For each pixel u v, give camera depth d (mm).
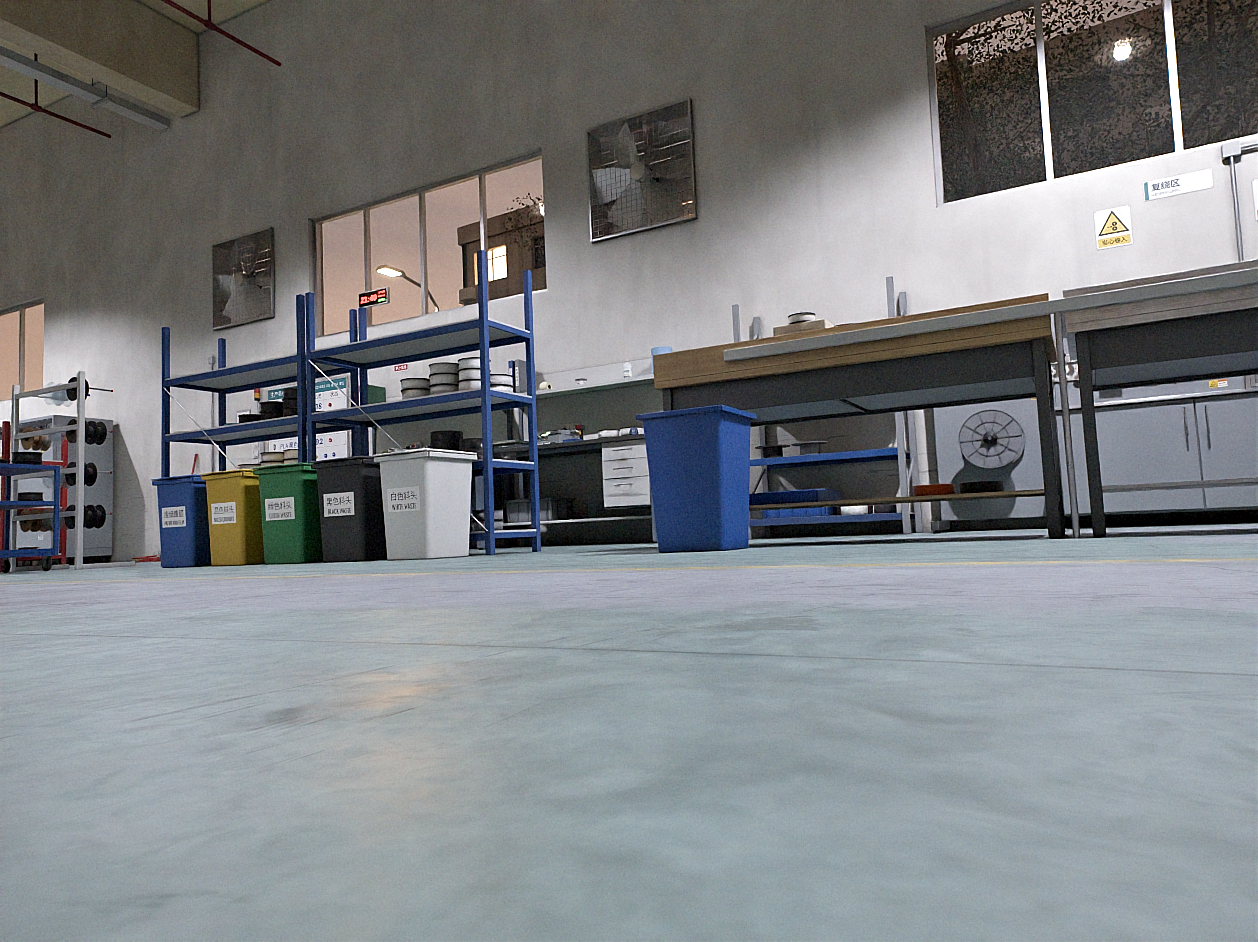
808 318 3989
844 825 281
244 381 6501
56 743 464
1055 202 5875
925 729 403
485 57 8414
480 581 1944
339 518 4814
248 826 308
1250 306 3094
